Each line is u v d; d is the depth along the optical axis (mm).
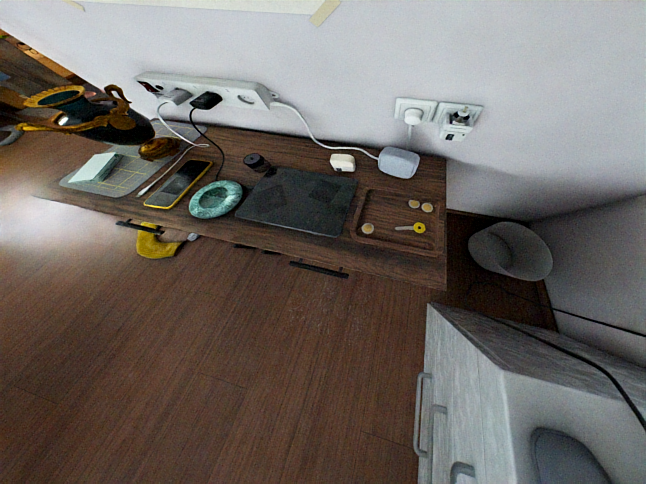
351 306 858
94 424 655
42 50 532
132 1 351
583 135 429
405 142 590
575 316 668
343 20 311
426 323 757
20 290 906
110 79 595
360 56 362
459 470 333
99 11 385
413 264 408
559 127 422
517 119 425
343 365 741
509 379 291
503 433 268
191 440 633
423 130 522
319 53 373
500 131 468
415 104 428
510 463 247
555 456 227
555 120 407
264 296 884
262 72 447
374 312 844
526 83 346
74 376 727
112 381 718
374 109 485
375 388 703
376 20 302
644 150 433
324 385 708
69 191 531
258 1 310
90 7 381
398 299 873
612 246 649
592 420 266
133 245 1034
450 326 543
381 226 455
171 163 594
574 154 491
